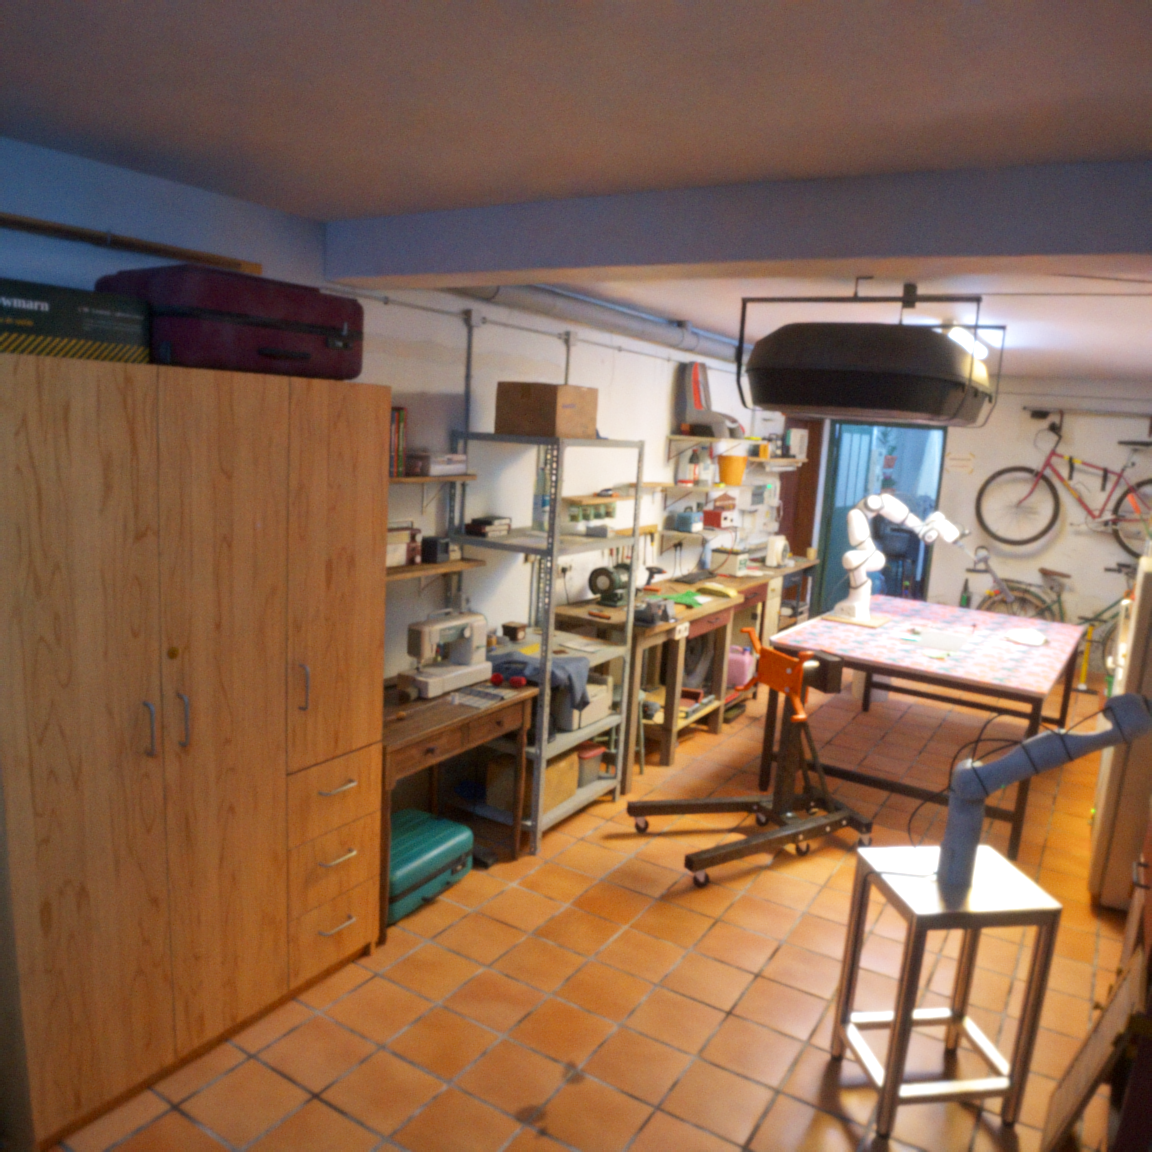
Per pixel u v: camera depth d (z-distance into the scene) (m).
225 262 2.777
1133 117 1.660
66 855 2.059
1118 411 7.193
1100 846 3.613
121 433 2.039
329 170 2.459
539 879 3.698
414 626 3.498
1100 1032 2.344
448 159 2.301
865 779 4.433
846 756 5.358
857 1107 2.490
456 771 4.296
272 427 2.404
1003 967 3.219
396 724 3.193
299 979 2.773
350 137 2.149
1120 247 1.937
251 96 1.883
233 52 1.644
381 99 1.875
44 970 2.043
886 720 6.099
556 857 3.897
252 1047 2.585
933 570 8.107
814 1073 2.625
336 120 2.025
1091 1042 2.382
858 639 4.767
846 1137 2.375
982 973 3.177
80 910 2.106
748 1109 2.467
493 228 2.796
